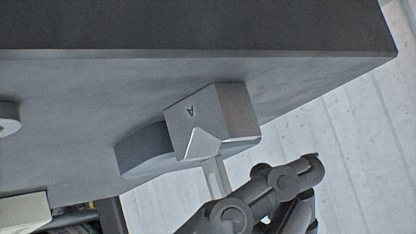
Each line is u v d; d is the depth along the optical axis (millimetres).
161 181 1038
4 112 282
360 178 658
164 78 331
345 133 672
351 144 666
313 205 266
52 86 285
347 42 417
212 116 374
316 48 386
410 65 599
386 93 620
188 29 310
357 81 659
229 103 377
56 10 257
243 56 336
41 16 250
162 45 292
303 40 379
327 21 410
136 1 292
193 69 330
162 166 475
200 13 322
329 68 435
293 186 246
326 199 705
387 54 456
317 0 413
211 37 319
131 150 461
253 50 340
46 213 609
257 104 492
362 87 654
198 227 224
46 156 448
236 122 374
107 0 280
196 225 225
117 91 329
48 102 310
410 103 601
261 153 800
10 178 495
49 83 280
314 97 541
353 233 680
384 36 461
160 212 1049
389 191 633
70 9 262
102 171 608
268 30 358
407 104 602
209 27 322
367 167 653
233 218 229
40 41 245
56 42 250
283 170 246
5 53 232
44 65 254
